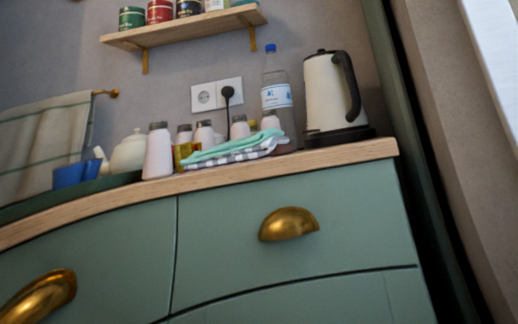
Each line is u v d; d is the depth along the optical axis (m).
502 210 0.495
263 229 0.573
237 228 0.591
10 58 1.275
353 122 0.806
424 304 0.526
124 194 0.630
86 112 1.078
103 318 0.590
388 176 0.581
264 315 0.550
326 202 0.583
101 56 1.222
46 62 1.248
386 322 0.526
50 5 1.333
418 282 0.532
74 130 1.057
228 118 1.043
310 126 0.835
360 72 1.058
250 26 1.149
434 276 0.800
